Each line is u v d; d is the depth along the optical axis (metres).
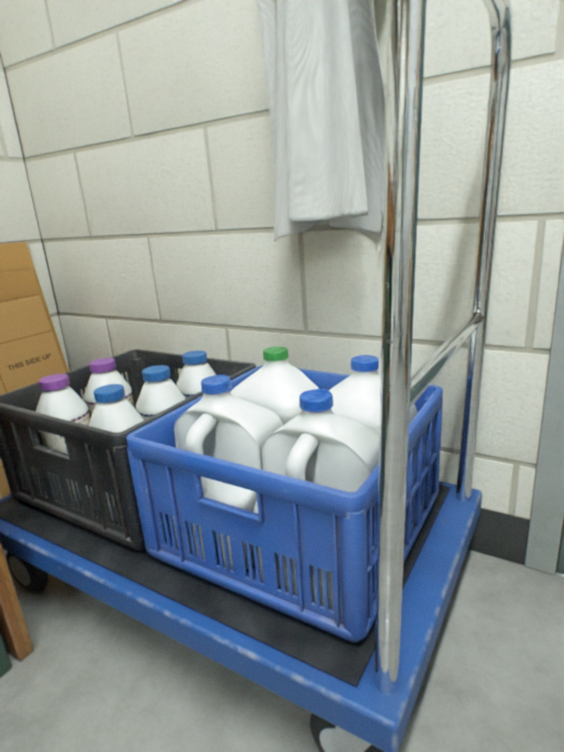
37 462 0.796
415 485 0.668
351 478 0.559
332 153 0.731
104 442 0.664
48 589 0.896
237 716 0.646
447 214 0.761
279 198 0.795
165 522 0.660
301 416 0.573
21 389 0.864
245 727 0.631
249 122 0.886
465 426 0.754
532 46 0.642
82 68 1.049
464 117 0.707
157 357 1.048
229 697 0.672
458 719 0.623
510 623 0.759
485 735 0.602
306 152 0.743
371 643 0.545
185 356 0.885
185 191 1.009
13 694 0.697
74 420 0.806
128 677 0.712
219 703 0.664
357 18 0.737
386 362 0.376
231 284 1.023
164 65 0.941
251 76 0.856
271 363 0.762
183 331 1.140
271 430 0.652
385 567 0.438
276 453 0.608
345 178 0.714
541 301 0.731
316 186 0.758
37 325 1.262
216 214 0.988
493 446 0.839
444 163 0.740
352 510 0.479
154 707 0.665
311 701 0.512
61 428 0.710
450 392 0.849
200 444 0.619
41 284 1.321
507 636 0.736
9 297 1.213
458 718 0.624
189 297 1.096
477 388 0.728
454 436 0.871
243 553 0.597
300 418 0.573
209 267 1.039
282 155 0.771
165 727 0.638
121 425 0.727
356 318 0.898
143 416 0.809
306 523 0.524
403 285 0.351
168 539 0.669
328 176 0.748
